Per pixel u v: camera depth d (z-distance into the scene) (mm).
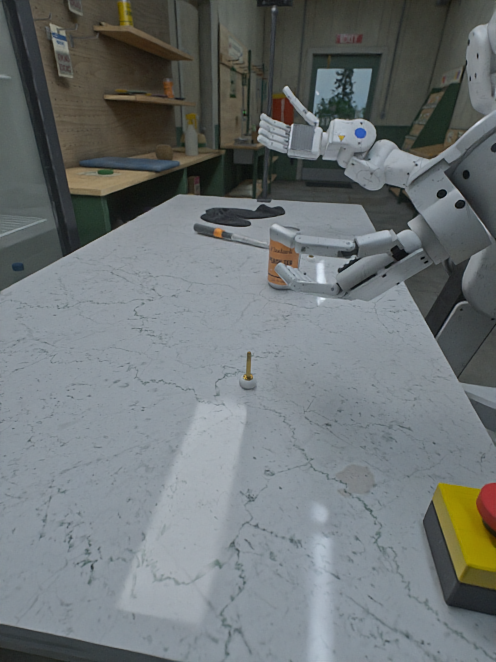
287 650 258
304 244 351
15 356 553
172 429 432
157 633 265
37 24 1527
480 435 438
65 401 470
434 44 6408
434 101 5660
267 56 6884
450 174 358
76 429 429
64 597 283
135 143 2415
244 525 333
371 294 423
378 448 416
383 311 715
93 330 625
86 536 322
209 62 3882
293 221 1326
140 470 382
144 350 575
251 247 1048
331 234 1188
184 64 3486
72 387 494
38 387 493
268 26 6678
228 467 387
